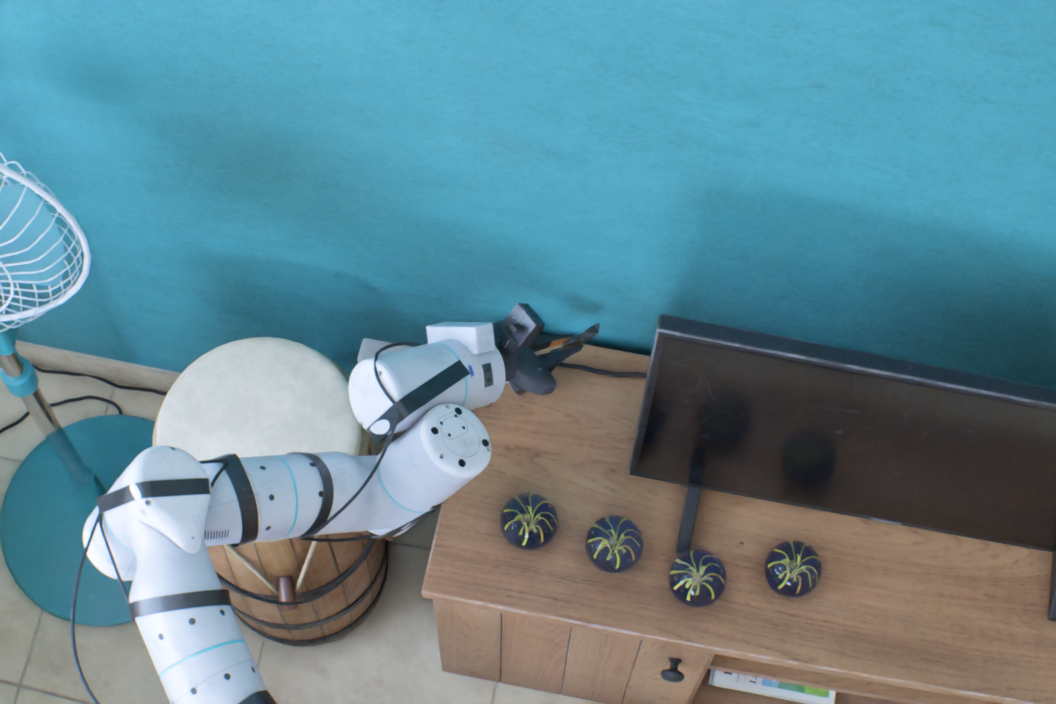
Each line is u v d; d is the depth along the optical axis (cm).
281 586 223.3
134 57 188.2
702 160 184.0
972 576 211.5
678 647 213.4
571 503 216.3
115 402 279.9
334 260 224.9
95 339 268.4
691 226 197.4
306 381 215.6
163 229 227.0
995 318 201.1
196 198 216.8
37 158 215.4
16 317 192.7
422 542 268.5
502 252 213.1
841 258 196.5
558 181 194.6
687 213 194.9
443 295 227.7
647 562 212.5
